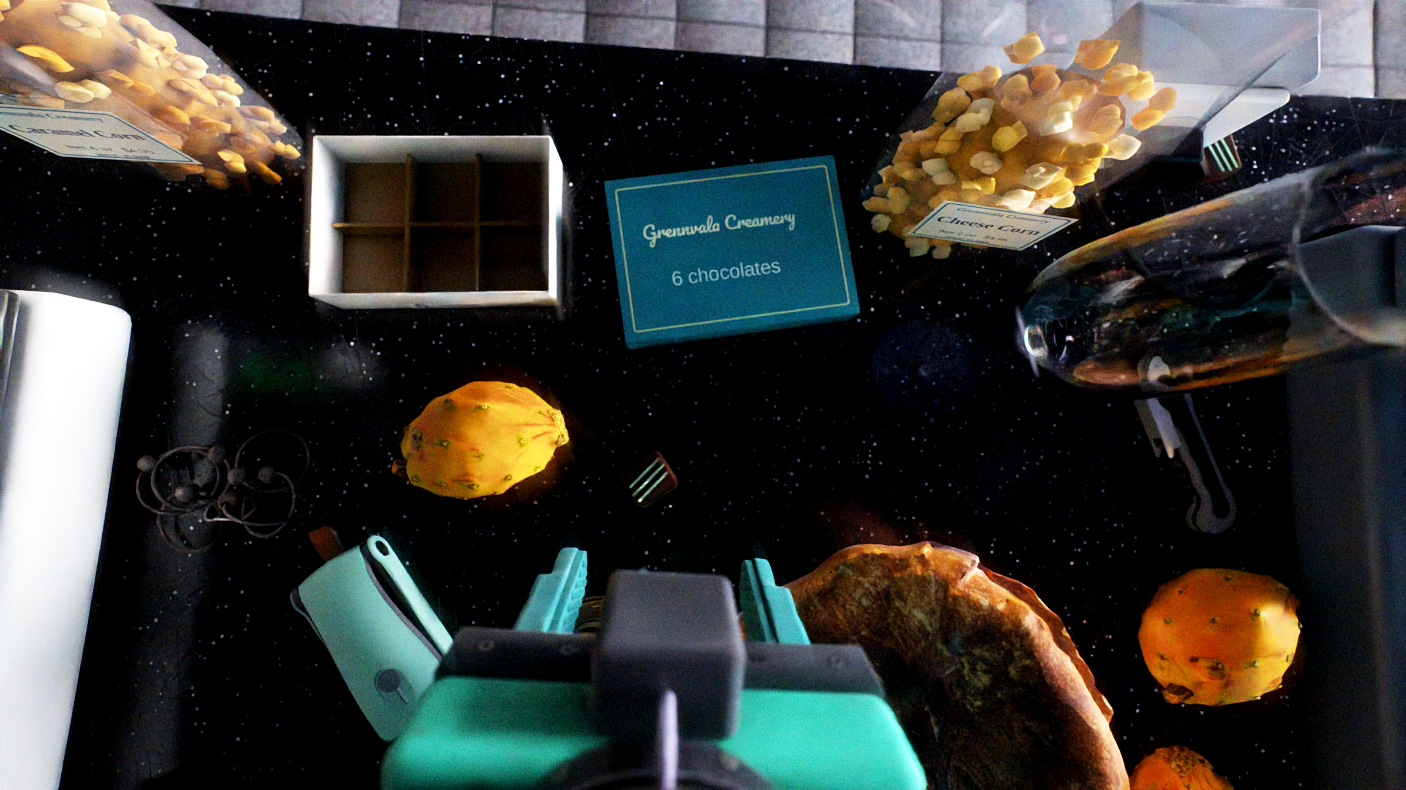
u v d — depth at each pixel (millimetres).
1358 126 430
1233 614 343
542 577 212
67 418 324
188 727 358
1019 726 262
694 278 371
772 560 383
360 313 383
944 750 269
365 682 338
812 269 376
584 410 385
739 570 382
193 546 366
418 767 113
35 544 313
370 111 394
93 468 339
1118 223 415
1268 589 352
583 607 332
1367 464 353
